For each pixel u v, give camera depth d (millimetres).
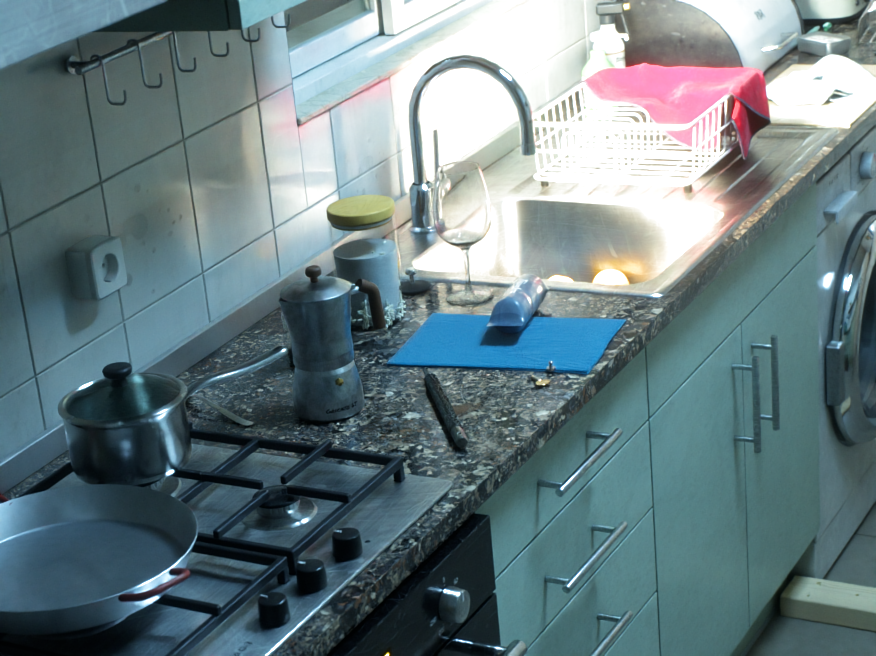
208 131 2787
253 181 2901
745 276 3091
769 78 3783
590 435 2617
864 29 3951
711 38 3719
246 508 2220
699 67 3430
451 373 2623
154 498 2205
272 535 2234
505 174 3437
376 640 2096
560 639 2631
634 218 3187
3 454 2489
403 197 3271
